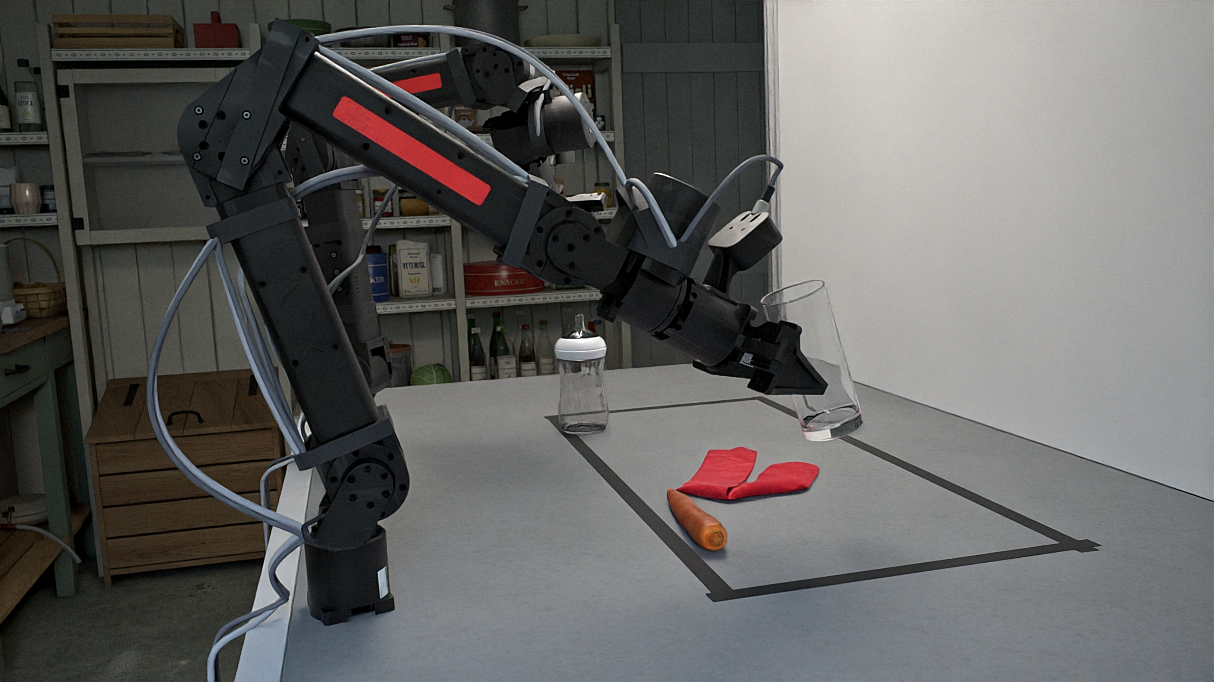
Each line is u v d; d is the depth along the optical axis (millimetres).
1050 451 1165
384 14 3812
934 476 1082
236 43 3440
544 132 1138
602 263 767
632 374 1799
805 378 851
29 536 3336
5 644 2976
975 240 1298
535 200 757
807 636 704
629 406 1519
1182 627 694
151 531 3417
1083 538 876
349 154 743
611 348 4126
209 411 3506
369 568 764
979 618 722
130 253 3699
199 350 3800
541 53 3656
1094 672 635
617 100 3746
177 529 3437
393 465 755
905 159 1446
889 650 678
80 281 3669
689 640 706
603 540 922
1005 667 647
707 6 3889
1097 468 1088
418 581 839
